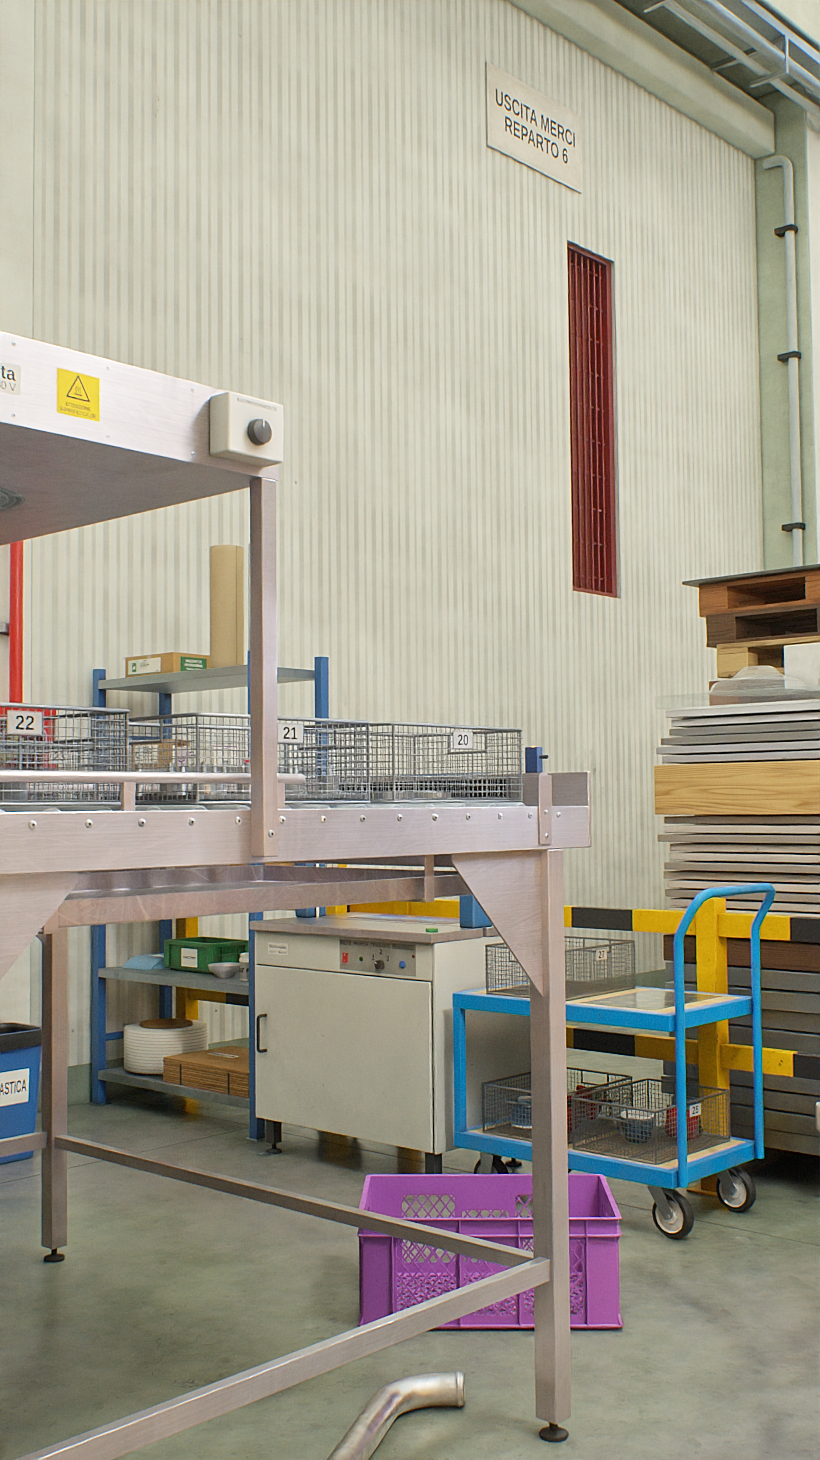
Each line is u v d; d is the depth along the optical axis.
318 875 3.163
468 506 7.873
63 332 5.979
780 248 10.254
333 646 7.069
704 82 9.614
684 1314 3.395
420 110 7.710
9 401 1.902
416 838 2.495
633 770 8.931
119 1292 3.589
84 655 5.990
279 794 2.287
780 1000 4.478
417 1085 4.527
